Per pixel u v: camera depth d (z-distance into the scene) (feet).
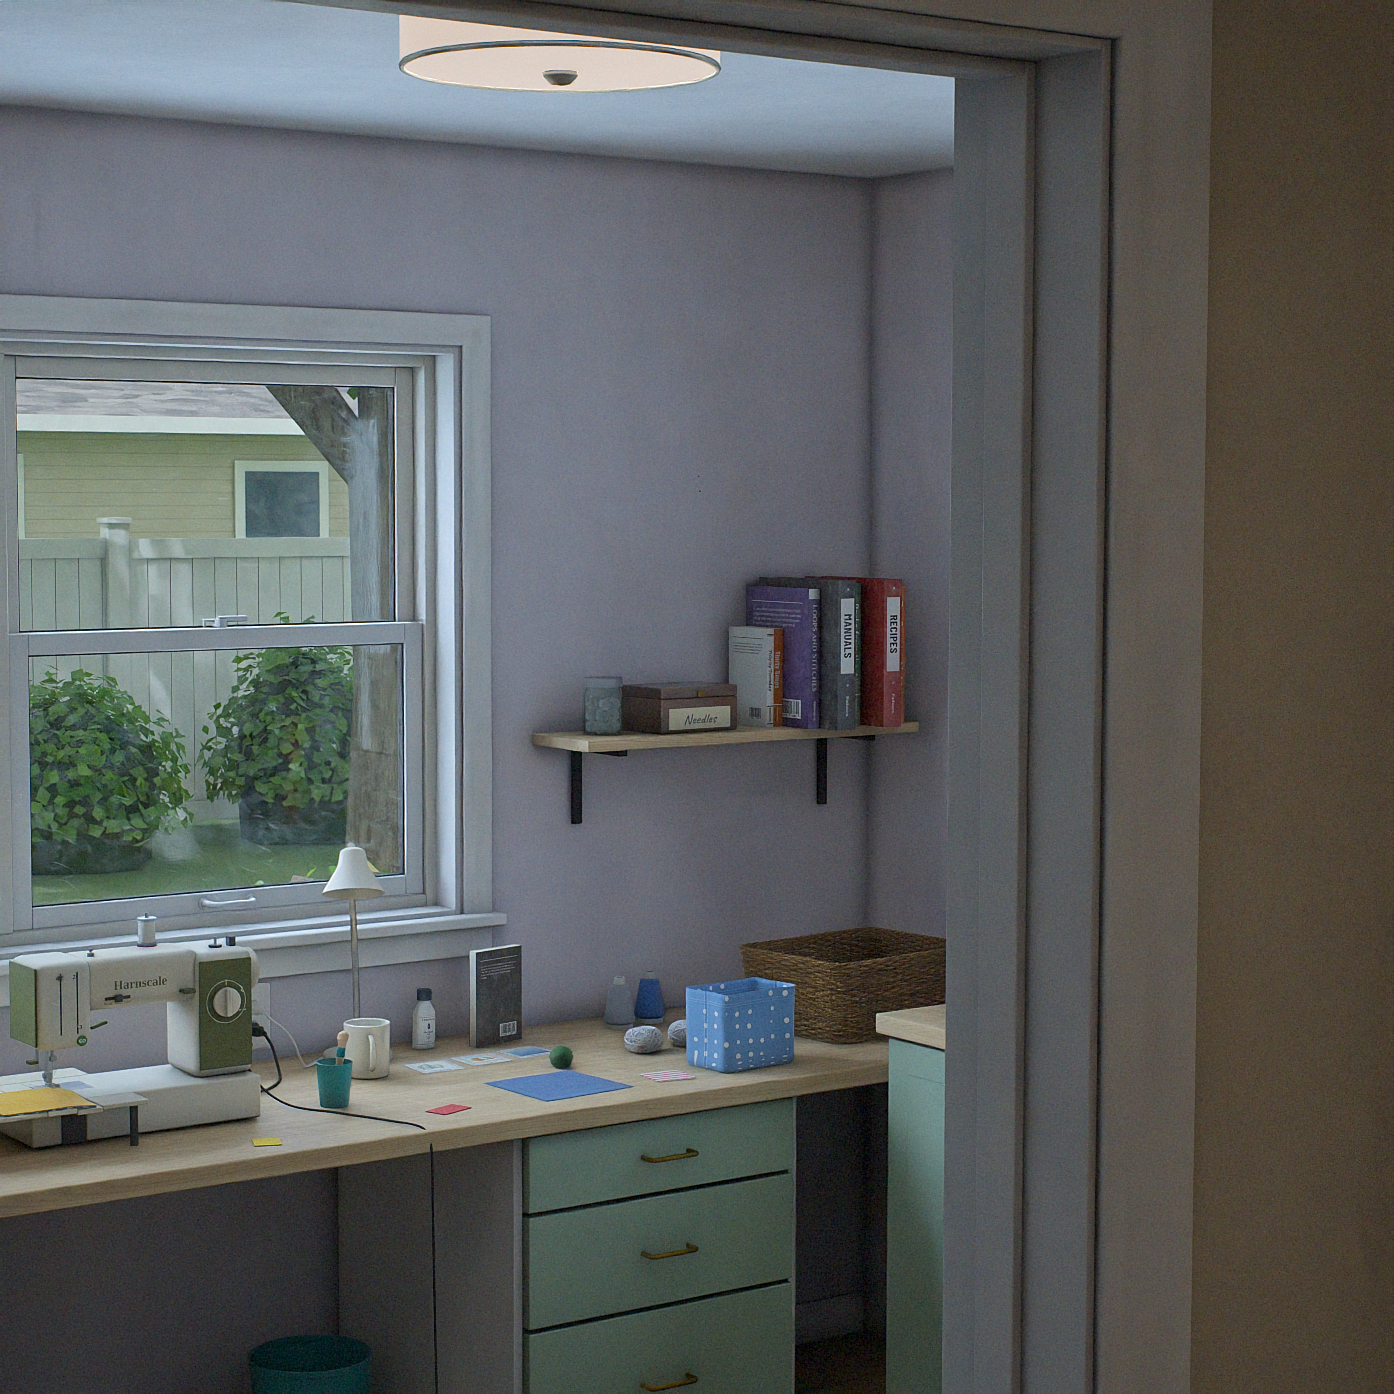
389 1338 16.841
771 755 19.110
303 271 16.843
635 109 15.796
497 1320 15.813
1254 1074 5.285
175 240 16.353
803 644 18.353
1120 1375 5.083
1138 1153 5.076
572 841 18.216
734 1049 16.640
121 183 16.138
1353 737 5.386
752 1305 16.566
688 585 18.622
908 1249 16.515
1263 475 5.199
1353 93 5.274
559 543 18.015
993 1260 5.226
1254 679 5.219
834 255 19.155
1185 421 5.000
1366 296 5.330
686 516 18.578
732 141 17.246
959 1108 5.328
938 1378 16.341
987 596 5.164
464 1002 17.817
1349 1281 5.477
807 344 19.069
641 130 16.726
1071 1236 5.090
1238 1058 5.257
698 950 18.856
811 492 19.168
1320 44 5.215
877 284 19.311
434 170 17.317
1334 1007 5.402
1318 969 5.369
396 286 17.214
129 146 16.152
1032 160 5.045
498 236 17.611
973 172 5.187
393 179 17.156
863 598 18.613
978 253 5.185
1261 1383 5.349
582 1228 15.828
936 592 18.940
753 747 19.017
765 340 18.862
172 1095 15.078
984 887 5.204
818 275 19.087
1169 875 5.052
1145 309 4.956
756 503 18.904
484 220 17.545
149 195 16.242
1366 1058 5.465
